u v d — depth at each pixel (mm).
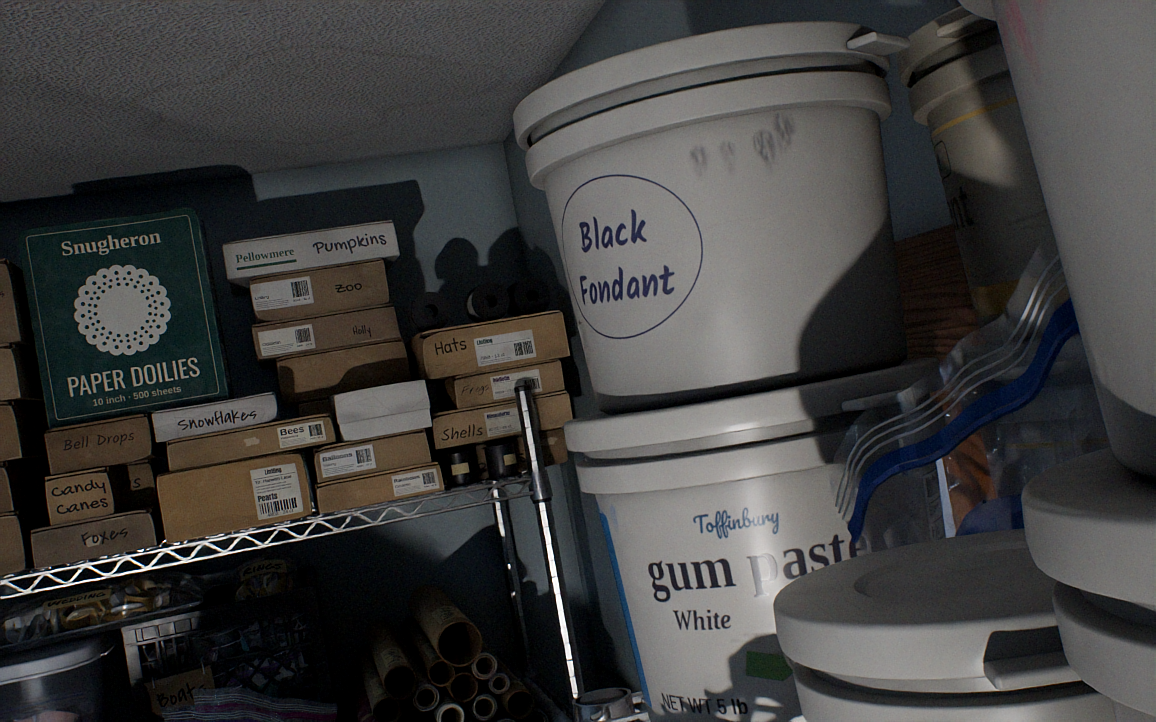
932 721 293
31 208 2158
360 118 1975
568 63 1812
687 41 487
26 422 1745
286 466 1761
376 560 2255
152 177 2131
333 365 1933
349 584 2242
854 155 515
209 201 2228
